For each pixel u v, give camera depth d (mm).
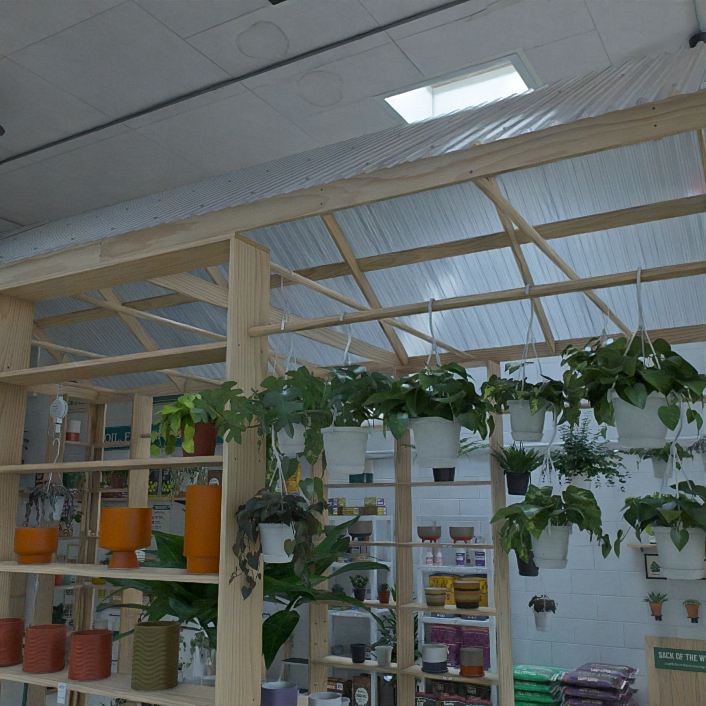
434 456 1952
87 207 8702
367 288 4376
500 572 4103
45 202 8559
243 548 2109
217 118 6730
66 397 5625
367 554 7195
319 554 3915
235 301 2337
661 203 3496
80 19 5374
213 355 2434
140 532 2454
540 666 6119
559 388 1848
